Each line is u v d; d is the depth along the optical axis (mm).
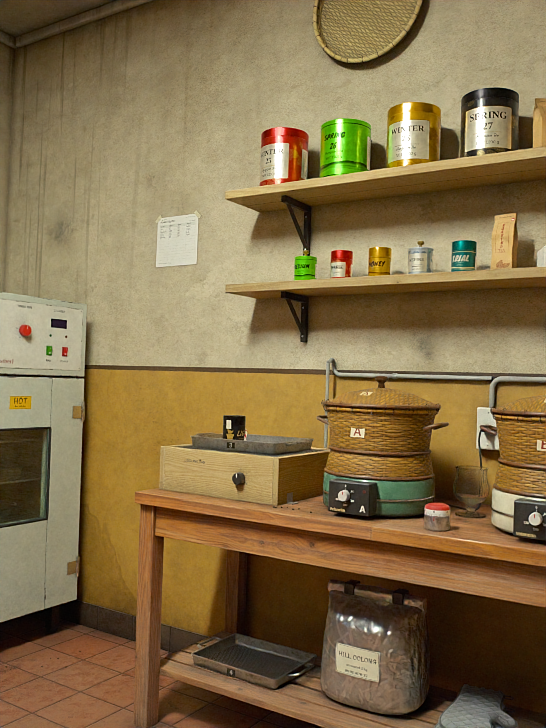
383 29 2404
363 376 2385
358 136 2270
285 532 1937
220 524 2054
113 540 2991
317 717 1919
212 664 2203
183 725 2199
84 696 2375
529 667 2080
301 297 2485
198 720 2235
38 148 3351
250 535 1998
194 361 2797
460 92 2263
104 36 3144
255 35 2702
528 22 2155
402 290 2279
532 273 1927
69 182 3225
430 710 1978
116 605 2968
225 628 2583
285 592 2535
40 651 2751
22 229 3389
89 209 3148
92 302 3114
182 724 2205
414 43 2353
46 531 2832
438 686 2224
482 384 2190
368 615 1975
